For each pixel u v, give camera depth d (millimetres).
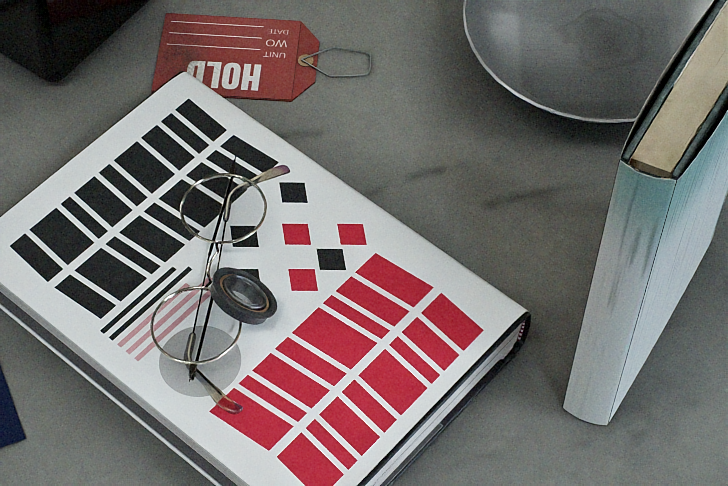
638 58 895
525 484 760
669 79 646
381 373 756
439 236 842
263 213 793
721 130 653
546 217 849
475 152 874
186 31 920
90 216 806
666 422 780
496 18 907
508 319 774
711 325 812
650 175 618
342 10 933
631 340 714
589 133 882
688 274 803
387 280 786
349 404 746
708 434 777
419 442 767
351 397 748
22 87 897
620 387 756
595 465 767
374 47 917
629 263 667
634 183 626
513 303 781
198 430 738
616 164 870
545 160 871
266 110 889
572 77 887
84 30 886
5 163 866
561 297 821
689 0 910
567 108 874
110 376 782
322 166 867
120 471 762
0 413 778
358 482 723
